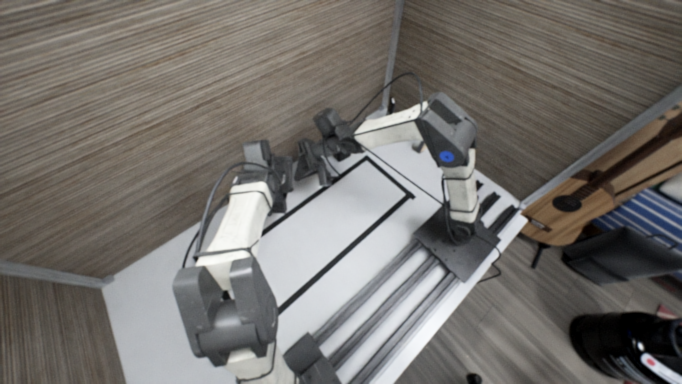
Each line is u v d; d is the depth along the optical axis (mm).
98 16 361
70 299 582
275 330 310
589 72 500
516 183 787
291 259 719
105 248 626
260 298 275
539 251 1518
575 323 1284
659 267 1120
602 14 442
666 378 934
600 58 476
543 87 577
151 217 657
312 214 799
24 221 470
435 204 811
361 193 840
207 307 268
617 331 1059
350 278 687
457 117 433
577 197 1170
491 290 1418
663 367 941
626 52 446
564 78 537
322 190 849
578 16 466
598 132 546
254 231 351
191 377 572
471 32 630
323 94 783
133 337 618
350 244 741
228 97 578
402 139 494
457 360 1241
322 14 597
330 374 534
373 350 594
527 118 645
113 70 412
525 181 757
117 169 520
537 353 1251
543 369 1215
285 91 676
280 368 369
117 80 424
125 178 543
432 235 714
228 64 529
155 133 523
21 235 482
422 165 901
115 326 632
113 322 638
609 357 1084
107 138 470
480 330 1310
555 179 663
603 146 538
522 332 1302
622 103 489
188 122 554
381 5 701
